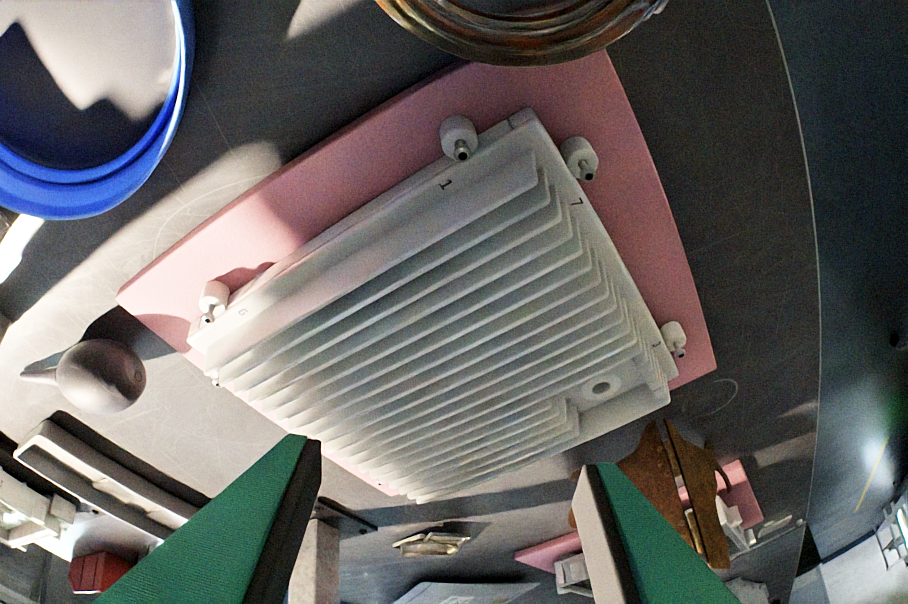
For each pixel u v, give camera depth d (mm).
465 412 356
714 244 339
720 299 376
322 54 241
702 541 386
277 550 51
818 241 1505
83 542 666
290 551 56
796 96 1152
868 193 1377
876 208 1421
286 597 776
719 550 393
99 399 317
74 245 298
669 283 343
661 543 55
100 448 462
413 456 389
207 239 292
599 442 496
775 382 468
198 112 253
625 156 277
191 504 539
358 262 276
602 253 298
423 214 269
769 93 263
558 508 595
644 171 284
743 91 263
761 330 408
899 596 4594
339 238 279
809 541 3507
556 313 297
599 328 305
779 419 524
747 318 395
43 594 2042
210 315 299
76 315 338
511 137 247
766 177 304
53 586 2139
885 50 1029
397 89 257
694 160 294
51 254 300
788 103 267
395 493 507
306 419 345
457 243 260
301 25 229
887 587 4842
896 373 2231
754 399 483
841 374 2105
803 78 1115
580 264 275
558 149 272
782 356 439
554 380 332
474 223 262
